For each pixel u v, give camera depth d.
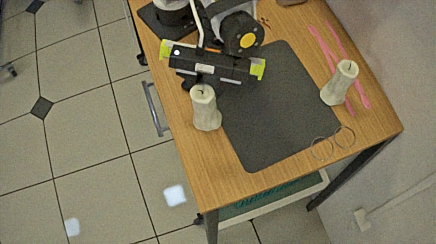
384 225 0.985
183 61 0.559
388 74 0.783
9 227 1.482
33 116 1.741
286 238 1.497
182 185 1.600
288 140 0.763
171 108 0.797
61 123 1.726
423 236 0.779
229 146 0.760
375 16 0.753
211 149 0.757
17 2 2.118
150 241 1.490
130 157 1.655
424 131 0.703
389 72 0.776
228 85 0.677
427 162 0.716
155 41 0.875
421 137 0.720
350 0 0.828
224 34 0.543
